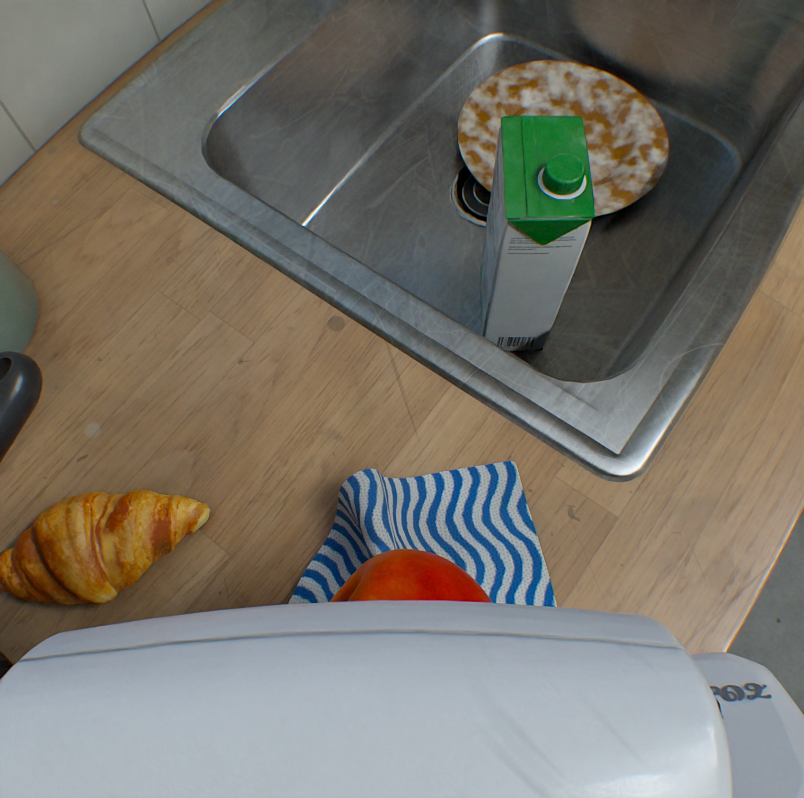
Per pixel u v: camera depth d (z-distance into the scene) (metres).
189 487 0.387
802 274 0.403
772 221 0.414
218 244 0.448
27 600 0.356
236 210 0.454
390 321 0.411
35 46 0.437
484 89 0.678
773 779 0.116
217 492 0.384
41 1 0.420
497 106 0.673
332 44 0.547
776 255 0.409
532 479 0.370
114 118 0.499
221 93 0.497
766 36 0.542
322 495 0.378
